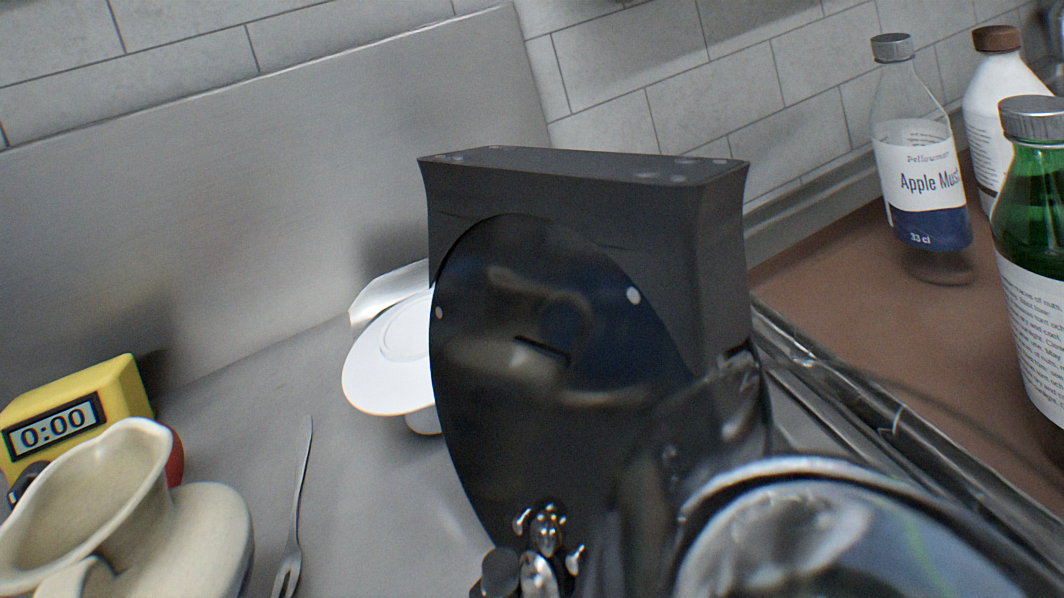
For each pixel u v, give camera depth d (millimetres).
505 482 251
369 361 364
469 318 275
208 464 386
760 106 712
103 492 245
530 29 607
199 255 483
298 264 509
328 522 320
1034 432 361
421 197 547
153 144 470
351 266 525
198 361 483
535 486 240
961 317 454
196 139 481
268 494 349
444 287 289
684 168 236
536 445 242
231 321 491
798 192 666
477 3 587
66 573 192
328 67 517
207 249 485
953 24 831
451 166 282
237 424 415
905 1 798
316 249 514
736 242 232
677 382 202
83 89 472
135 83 484
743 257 236
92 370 416
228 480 368
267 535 323
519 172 251
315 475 353
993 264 500
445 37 554
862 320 475
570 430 231
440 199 292
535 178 245
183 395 466
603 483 219
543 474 238
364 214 529
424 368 343
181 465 352
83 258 455
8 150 439
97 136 457
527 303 252
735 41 698
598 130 635
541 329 245
